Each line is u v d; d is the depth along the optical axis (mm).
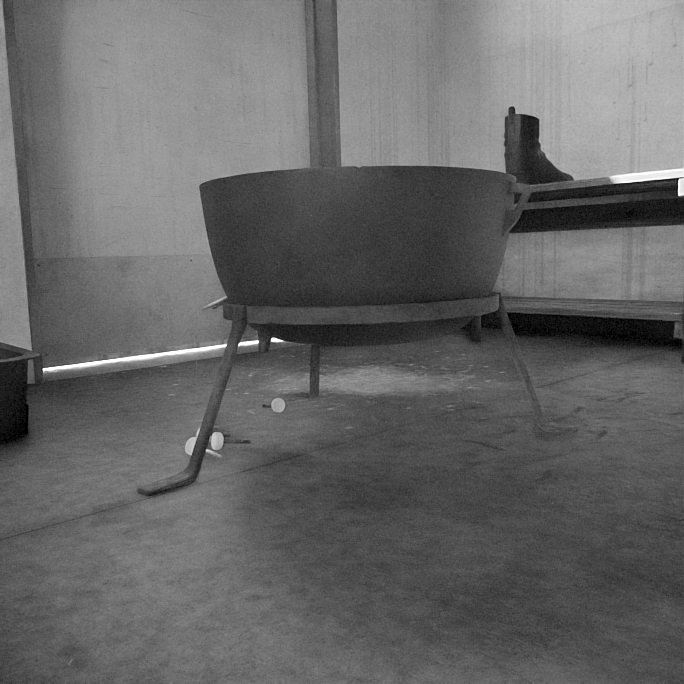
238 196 740
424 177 696
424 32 2193
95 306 1626
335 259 712
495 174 752
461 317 764
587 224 1903
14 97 1365
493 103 2114
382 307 725
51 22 1507
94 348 1633
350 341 781
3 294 1386
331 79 1945
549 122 1979
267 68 1911
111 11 1597
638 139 1791
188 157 1765
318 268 719
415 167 691
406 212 700
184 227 1773
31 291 1418
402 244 709
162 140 1712
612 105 1833
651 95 1753
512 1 2024
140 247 1694
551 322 2041
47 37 1504
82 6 1550
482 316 2230
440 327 793
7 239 1383
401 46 2126
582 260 1950
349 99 1989
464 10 2156
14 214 1388
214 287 1848
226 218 766
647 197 1791
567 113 1934
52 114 1525
